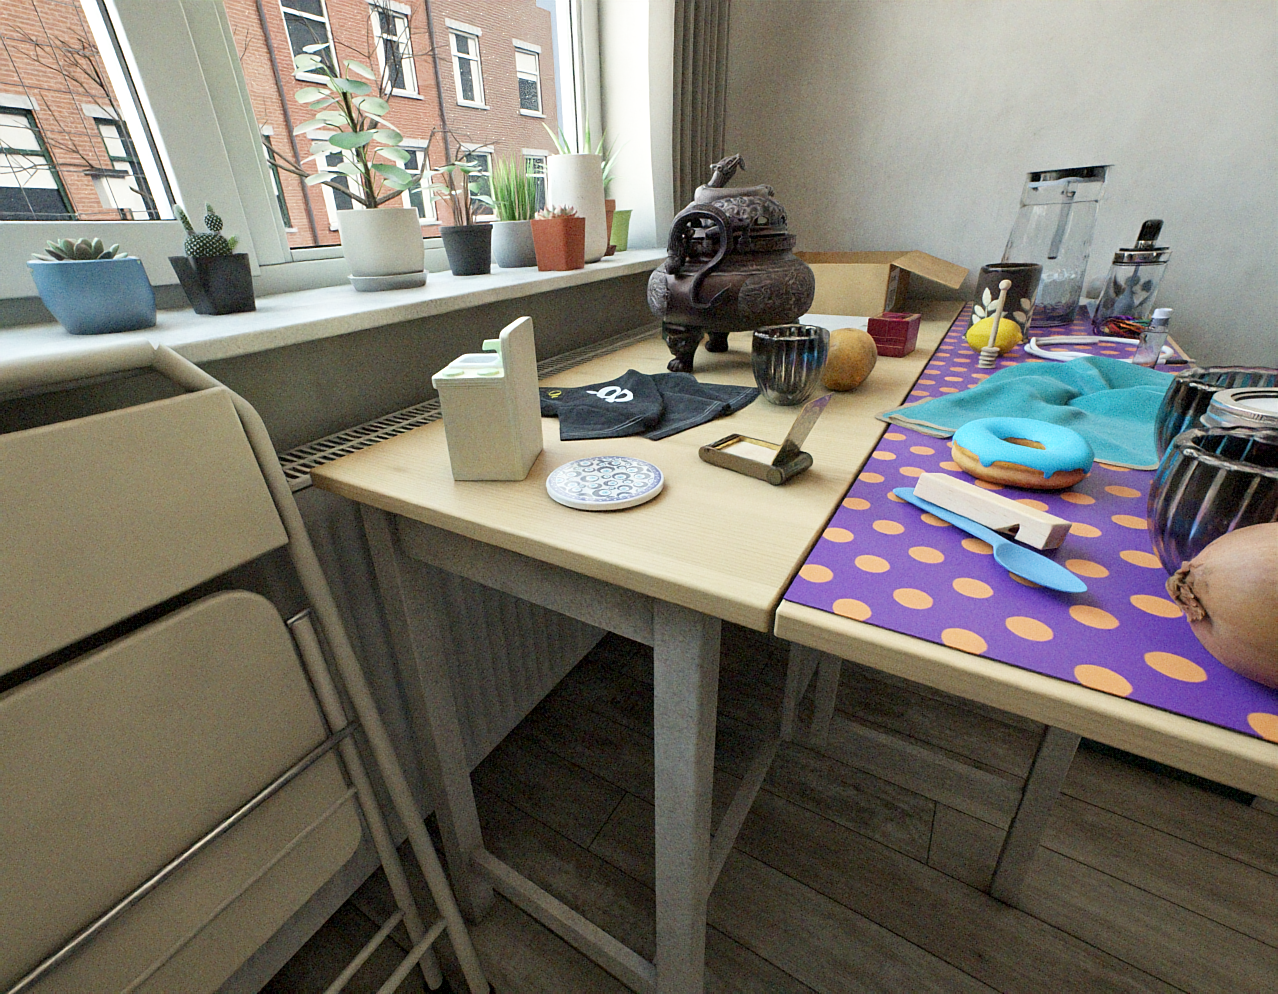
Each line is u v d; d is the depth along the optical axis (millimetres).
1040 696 284
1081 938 854
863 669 1344
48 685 427
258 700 552
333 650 606
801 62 1334
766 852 974
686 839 529
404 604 642
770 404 703
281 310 673
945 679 307
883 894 909
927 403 644
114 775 467
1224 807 1025
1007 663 300
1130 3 1061
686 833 526
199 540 494
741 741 1179
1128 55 1081
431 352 884
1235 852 959
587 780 1114
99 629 444
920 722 1201
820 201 1417
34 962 446
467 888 857
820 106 1346
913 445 564
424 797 875
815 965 829
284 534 551
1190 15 1033
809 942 855
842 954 840
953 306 1265
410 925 742
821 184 1402
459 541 560
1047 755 770
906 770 896
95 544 440
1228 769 256
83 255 550
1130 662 295
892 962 830
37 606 416
